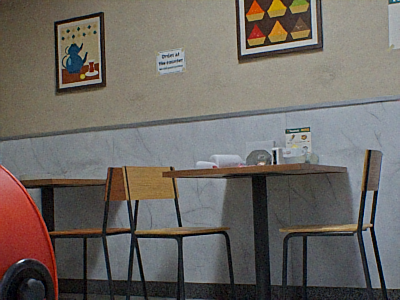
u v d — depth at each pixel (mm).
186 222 3958
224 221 3835
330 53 3540
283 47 3652
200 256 3909
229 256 3432
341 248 3500
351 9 3487
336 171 3307
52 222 3973
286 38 3644
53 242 3971
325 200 3545
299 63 3624
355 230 2900
